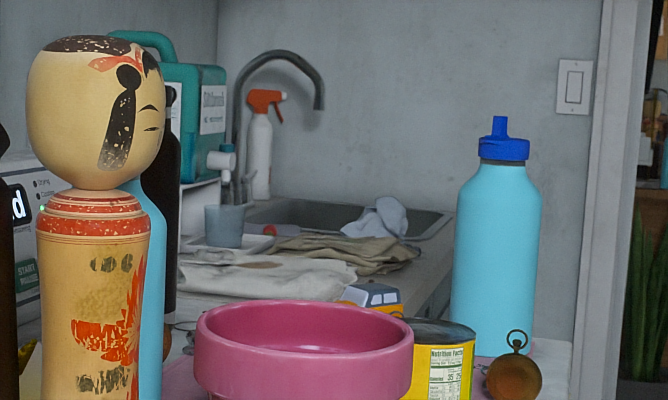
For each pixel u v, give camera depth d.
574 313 2.231
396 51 2.253
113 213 0.640
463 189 1.090
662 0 3.789
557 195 2.210
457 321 1.096
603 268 2.193
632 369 3.449
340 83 2.291
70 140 0.617
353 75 2.282
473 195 1.071
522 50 2.191
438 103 2.245
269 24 2.313
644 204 3.639
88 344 0.645
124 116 0.621
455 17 2.215
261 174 2.260
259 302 0.716
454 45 2.223
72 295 0.639
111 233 0.635
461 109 2.235
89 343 0.645
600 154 2.166
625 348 3.478
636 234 3.411
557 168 2.203
